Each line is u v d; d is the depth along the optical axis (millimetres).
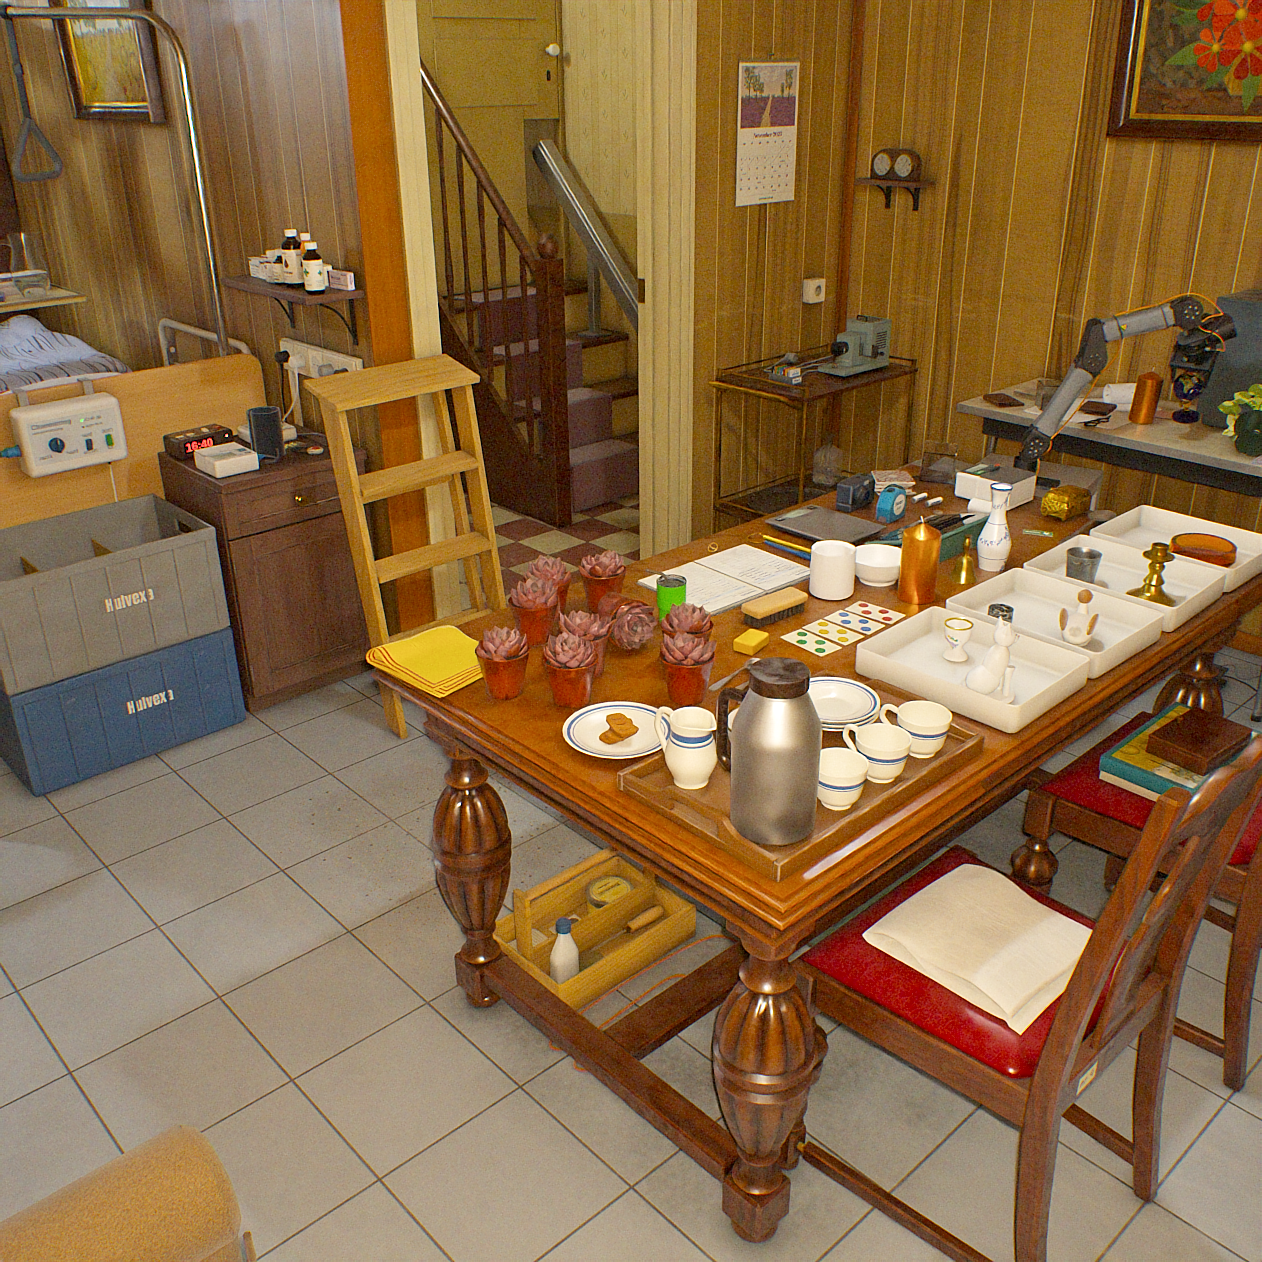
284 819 3003
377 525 3546
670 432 4136
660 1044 2162
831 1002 1805
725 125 3881
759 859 1500
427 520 3548
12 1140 2095
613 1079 2058
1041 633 2122
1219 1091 2161
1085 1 3553
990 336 4127
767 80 3939
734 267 4112
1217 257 3498
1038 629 2137
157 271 4189
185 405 3592
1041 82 3727
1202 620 2170
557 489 4816
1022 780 2896
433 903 2692
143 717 3235
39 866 2832
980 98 3892
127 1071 2242
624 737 1779
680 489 4249
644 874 2620
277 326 3641
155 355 4428
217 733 3400
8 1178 2021
